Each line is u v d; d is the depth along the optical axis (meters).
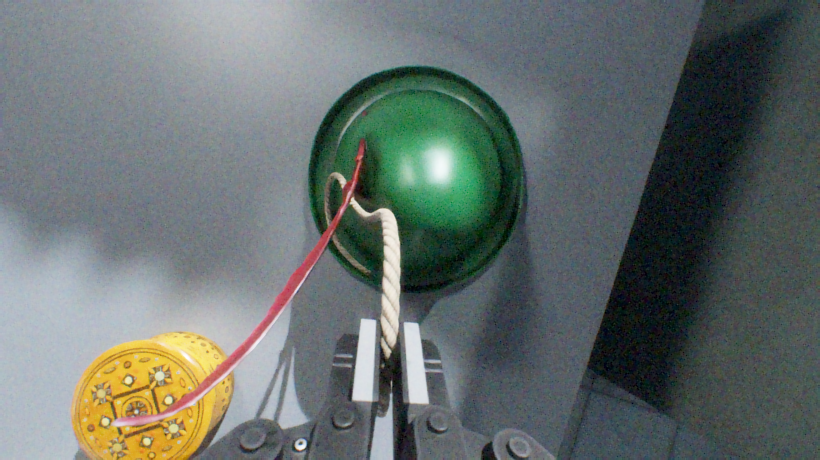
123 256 0.378
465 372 0.397
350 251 0.391
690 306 0.767
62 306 0.372
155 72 0.388
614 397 1.180
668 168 0.983
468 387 0.397
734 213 0.739
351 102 0.397
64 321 0.372
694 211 0.844
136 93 0.386
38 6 0.382
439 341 0.397
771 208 0.668
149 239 0.381
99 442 0.312
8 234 0.372
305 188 0.393
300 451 0.081
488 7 0.415
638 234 1.013
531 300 0.405
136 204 0.381
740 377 0.621
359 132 0.326
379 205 0.280
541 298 0.406
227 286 0.384
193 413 0.319
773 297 0.613
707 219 0.800
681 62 0.428
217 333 0.381
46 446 0.366
